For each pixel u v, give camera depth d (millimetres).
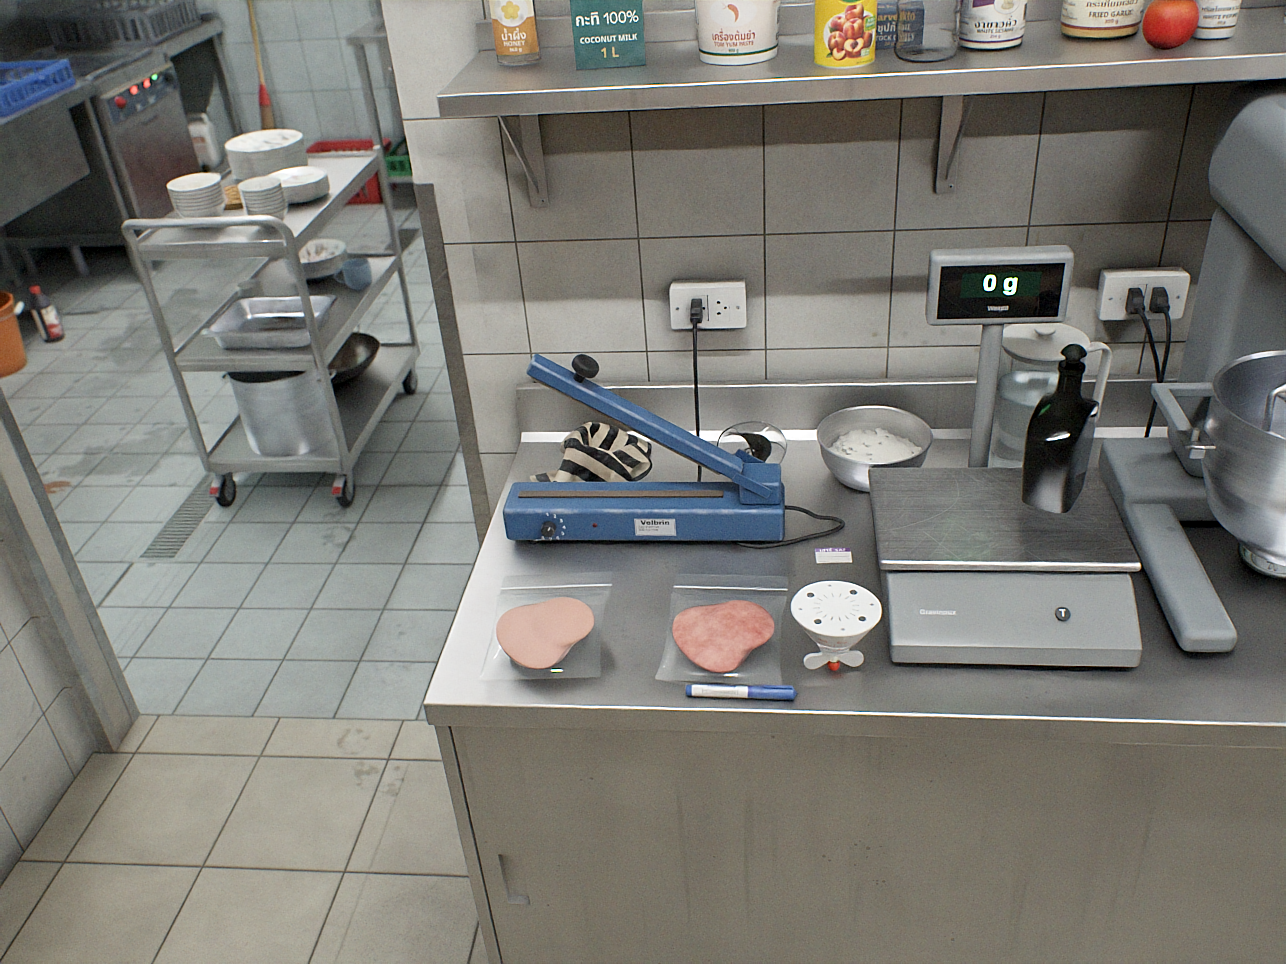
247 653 2859
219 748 2582
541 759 1497
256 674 2788
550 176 1752
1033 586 1416
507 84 1451
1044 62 1350
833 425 1832
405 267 5045
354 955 2103
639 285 1836
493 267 1845
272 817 2398
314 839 2340
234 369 3174
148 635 2951
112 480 3635
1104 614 1390
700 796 1505
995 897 1584
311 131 5996
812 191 1723
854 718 1368
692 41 1591
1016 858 1537
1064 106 1620
